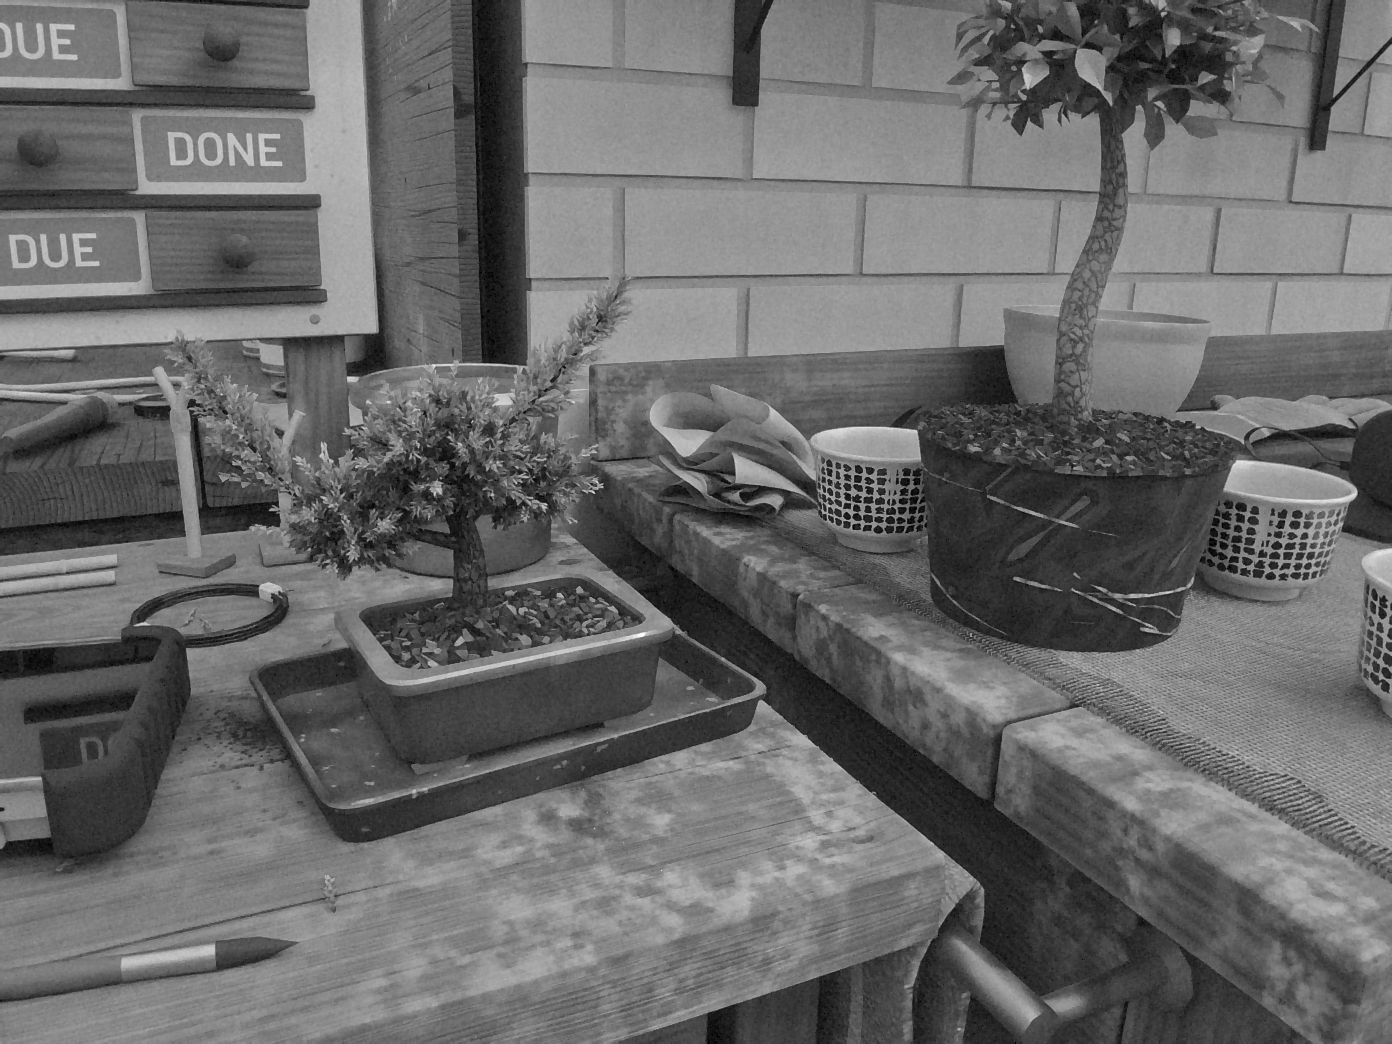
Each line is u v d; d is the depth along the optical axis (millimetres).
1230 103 436
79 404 812
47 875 351
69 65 588
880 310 930
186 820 390
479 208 903
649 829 393
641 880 363
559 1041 328
